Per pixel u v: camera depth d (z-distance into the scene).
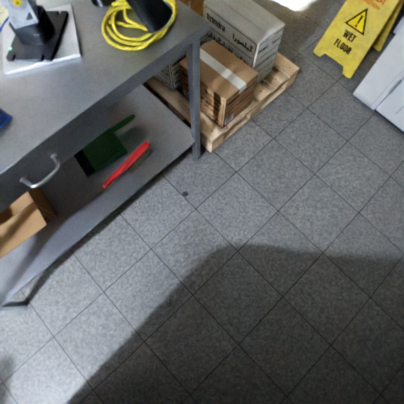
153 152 1.360
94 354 1.283
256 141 1.625
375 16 1.475
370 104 1.681
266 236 1.455
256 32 1.287
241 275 1.395
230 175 1.560
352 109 1.695
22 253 1.210
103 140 1.377
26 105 0.702
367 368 1.259
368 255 1.422
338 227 1.468
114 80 0.724
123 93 0.790
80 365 1.268
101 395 1.230
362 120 1.671
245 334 1.310
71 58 0.744
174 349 1.291
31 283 1.382
